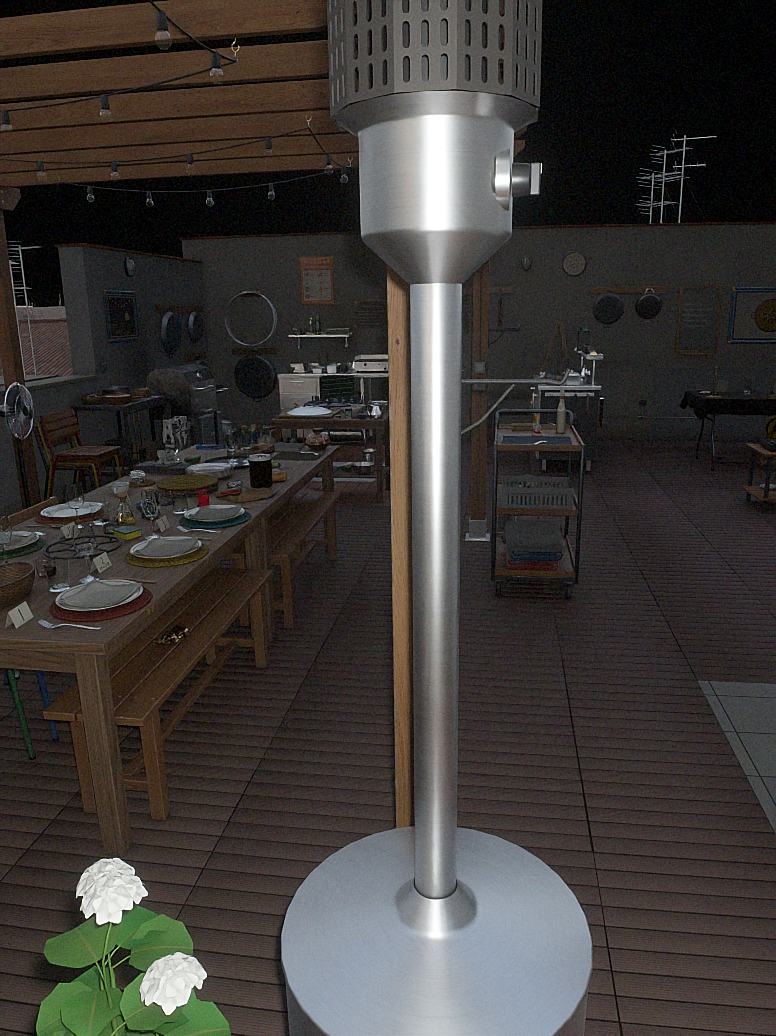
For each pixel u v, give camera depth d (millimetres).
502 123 757
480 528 5479
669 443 9261
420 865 1038
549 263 9079
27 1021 1763
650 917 2057
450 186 744
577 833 2404
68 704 2367
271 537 4107
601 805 2538
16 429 5405
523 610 4208
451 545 908
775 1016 1745
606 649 3708
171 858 2318
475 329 5116
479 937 1027
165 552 2845
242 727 3061
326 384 9153
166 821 2491
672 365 9186
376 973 986
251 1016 1780
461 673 3491
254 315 9767
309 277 9521
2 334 5620
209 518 3307
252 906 2124
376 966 995
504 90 711
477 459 5354
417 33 686
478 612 4190
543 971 994
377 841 1261
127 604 2371
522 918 1072
